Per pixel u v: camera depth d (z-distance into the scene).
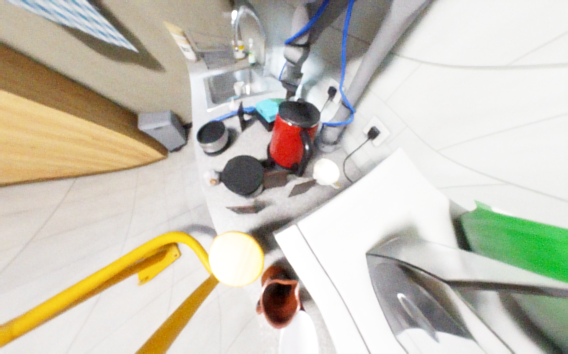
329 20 0.223
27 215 0.972
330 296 0.111
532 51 0.180
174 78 1.006
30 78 0.793
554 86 0.179
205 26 0.880
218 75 0.770
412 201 0.186
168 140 1.201
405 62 0.234
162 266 0.838
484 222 0.159
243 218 0.381
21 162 0.921
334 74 0.417
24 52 0.845
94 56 0.860
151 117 1.035
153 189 1.116
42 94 0.775
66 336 0.762
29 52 0.845
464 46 0.197
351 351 0.098
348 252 0.137
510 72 0.186
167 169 1.251
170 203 1.092
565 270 0.130
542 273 0.130
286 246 0.135
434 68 0.213
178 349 0.735
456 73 0.203
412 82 0.235
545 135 0.189
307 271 0.124
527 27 0.179
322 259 0.131
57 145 0.879
